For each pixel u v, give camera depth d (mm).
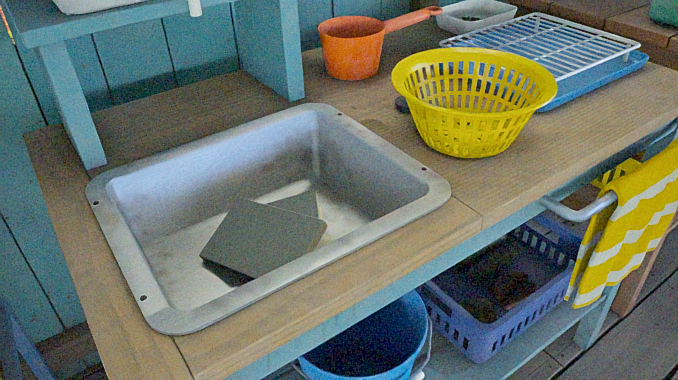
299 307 505
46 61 618
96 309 509
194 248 754
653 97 849
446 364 1064
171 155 735
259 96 892
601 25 1139
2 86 880
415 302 922
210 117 835
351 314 576
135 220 734
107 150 761
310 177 889
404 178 694
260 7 826
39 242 1059
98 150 712
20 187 982
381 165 730
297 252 656
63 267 1120
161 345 472
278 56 837
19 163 960
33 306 1121
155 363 456
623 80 906
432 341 1113
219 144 763
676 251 1620
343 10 1227
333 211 815
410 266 566
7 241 1017
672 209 885
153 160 725
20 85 897
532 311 1089
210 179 779
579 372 1279
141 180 715
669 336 1353
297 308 504
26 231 1031
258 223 715
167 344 472
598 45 1018
